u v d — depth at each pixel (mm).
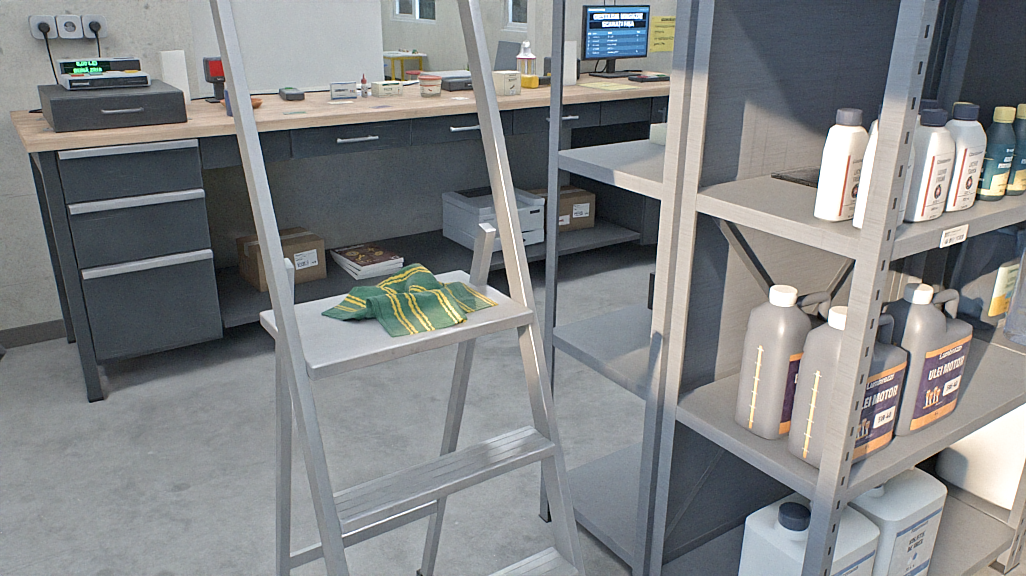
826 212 1331
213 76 3212
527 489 2374
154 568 2039
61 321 3320
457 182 4218
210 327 2997
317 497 1193
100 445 2575
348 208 3908
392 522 1765
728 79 1554
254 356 3198
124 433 2645
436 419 2750
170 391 2919
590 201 4190
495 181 1390
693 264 1663
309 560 1669
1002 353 1939
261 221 1155
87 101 2586
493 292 1444
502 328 1338
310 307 1369
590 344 1964
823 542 1422
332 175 3809
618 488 2181
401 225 4105
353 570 2039
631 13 4274
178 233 2827
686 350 1737
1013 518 2032
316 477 1179
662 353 1689
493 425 2716
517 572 1405
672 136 1537
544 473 1445
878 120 1246
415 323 1300
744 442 1548
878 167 1195
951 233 1322
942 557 1929
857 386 1312
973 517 2077
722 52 1522
